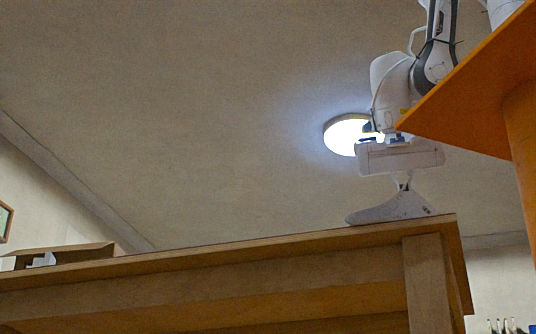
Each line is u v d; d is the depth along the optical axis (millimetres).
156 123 3999
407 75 1584
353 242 1594
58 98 3799
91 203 4776
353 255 1616
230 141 4157
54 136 4126
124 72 3600
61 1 3161
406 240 1553
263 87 3699
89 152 4277
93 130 4067
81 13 3227
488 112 1115
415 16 3225
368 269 1587
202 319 2073
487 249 5253
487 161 4329
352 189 4653
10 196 3964
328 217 5013
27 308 1829
